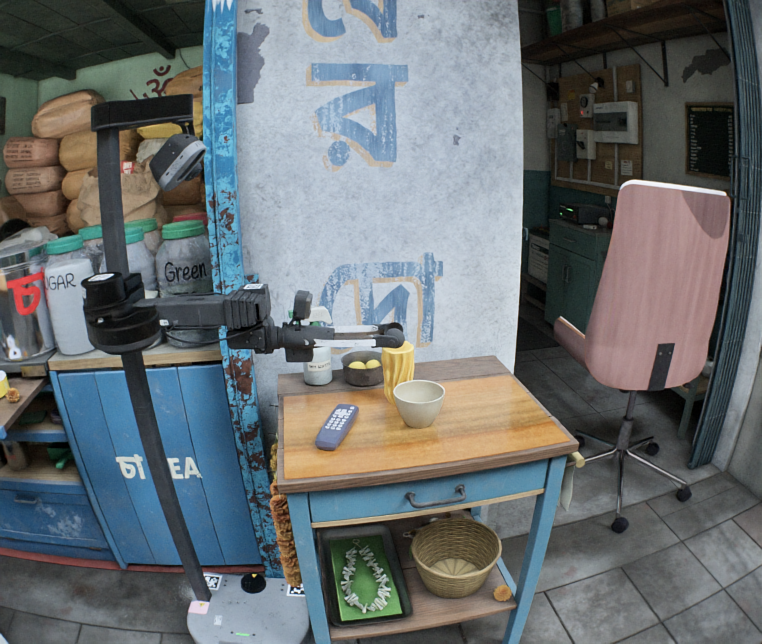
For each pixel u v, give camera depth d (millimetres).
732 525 1484
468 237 1263
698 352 1533
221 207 1069
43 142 2500
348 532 1373
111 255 855
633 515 1669
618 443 1820
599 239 2896
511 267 1309
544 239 3827
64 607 1176
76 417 1226
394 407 1073
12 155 2433
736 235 1555
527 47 3131
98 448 1267
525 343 3413
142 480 1324
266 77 1050
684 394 2099
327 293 1244
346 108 1107
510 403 1073
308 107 1092
